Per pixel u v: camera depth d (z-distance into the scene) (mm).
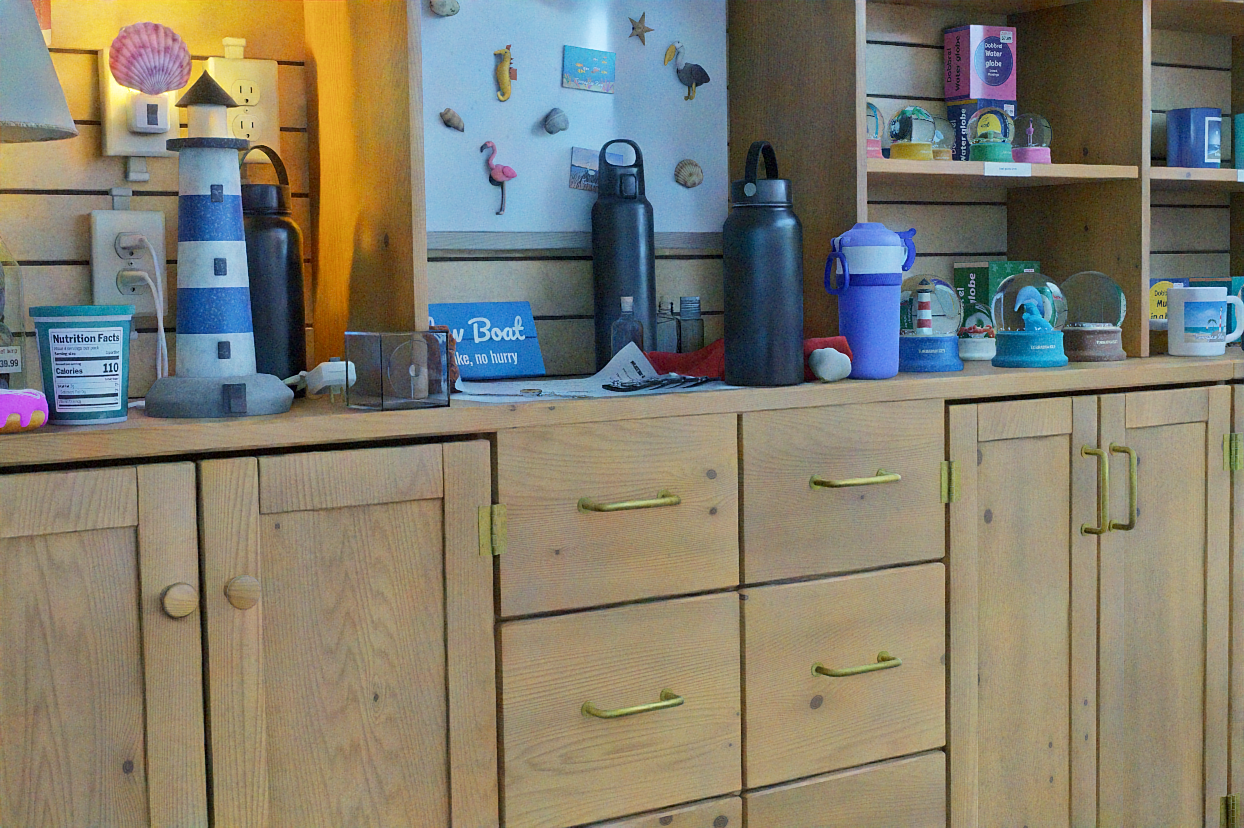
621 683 1895
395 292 1936
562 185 2280
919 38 2623
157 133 1962
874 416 2073
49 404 1634
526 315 2254
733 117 2434
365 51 1963
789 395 1998
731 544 1967
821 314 2305
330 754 1718
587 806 1880
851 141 2238
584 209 2301
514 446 1807
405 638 1756
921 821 2150
